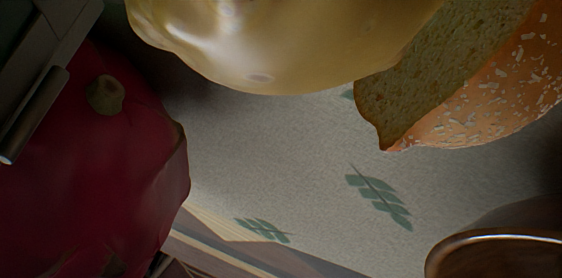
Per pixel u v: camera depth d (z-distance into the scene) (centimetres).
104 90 27.3
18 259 26.1
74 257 27.0
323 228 36.8
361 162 31.0
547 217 22.5
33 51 22.0
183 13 12.7
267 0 12.1
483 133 20.1
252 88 13.7
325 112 29.3
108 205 27.2
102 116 27.4
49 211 26.2
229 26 12.5
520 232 22.4
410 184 30.7
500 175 27.8
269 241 41.1
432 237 33.2
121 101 27.9
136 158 28.0
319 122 30.0
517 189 28.0
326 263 40.2
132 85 29.2
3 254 26.0
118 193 27.5
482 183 28.6
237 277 47.2
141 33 14.1
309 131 30.8
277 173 34.6
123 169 27.6
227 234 42.7
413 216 32.5
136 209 28.0
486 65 18.9
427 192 30.6
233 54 12.9
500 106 19.5
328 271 40.8
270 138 32.5
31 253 26.2
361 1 12.4
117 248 27.6
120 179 27.5
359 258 37.7
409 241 34.3
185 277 103.1
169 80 32.3
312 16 12.3
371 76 22.1
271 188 35.9
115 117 27.8
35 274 26.3
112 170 27.4
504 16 19.4
